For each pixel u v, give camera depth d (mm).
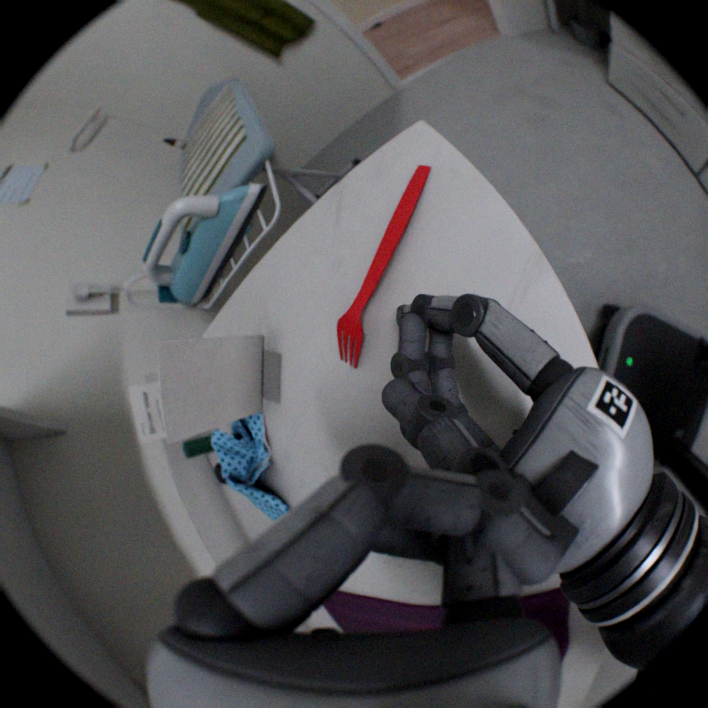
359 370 244
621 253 609
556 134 644
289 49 586
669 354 387
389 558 241
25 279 205
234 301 352
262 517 372
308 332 275
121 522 262
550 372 78
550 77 521
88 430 288
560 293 147
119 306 428
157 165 627
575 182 664
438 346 152
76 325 323
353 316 216
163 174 645
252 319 329
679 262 420
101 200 413
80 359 317
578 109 518
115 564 203
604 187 587
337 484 55
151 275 374
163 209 613
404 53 923
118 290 404
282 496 330
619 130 422
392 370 152
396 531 66
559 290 148
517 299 166
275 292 300
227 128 425
